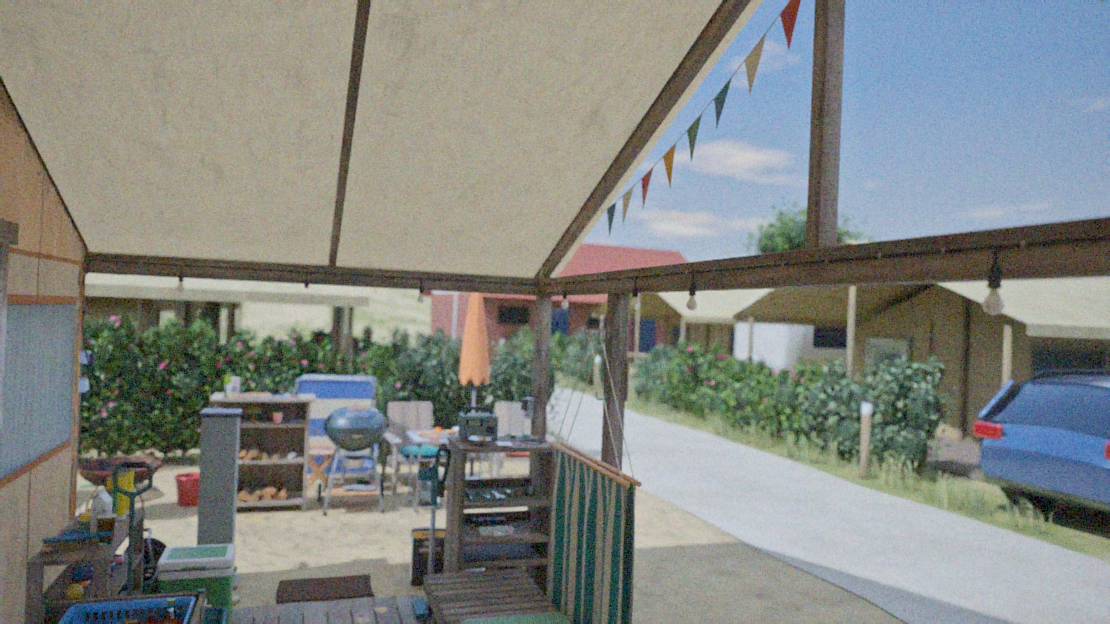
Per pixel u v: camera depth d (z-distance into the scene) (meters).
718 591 5.199
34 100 3.183
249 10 2.818
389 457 7.913
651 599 4.991
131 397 8.063
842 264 2.222
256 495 6.635
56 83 3.090
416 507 6.812
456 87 3.328
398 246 4.694
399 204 4.220
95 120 3.326
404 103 3.410
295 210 4.190
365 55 3.114
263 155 3.682
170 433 8.315
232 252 4.589
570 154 3.899
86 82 3.100
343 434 6.699
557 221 4.572
